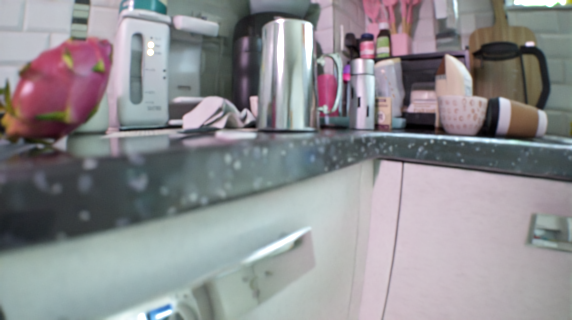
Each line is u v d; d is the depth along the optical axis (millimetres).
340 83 363
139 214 110
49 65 124
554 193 199
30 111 116
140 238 127
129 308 103
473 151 264
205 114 403
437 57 566
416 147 320
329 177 284
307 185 252
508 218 245
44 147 135
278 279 185
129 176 106
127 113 448
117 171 101
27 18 327
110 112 526
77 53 143
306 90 319
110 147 133
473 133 323
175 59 585
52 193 76
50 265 85
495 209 258
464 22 664
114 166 100
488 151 250
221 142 164
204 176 140
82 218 87
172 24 529
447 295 306
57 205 78
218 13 742
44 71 121
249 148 165
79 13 425
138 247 126
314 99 331
